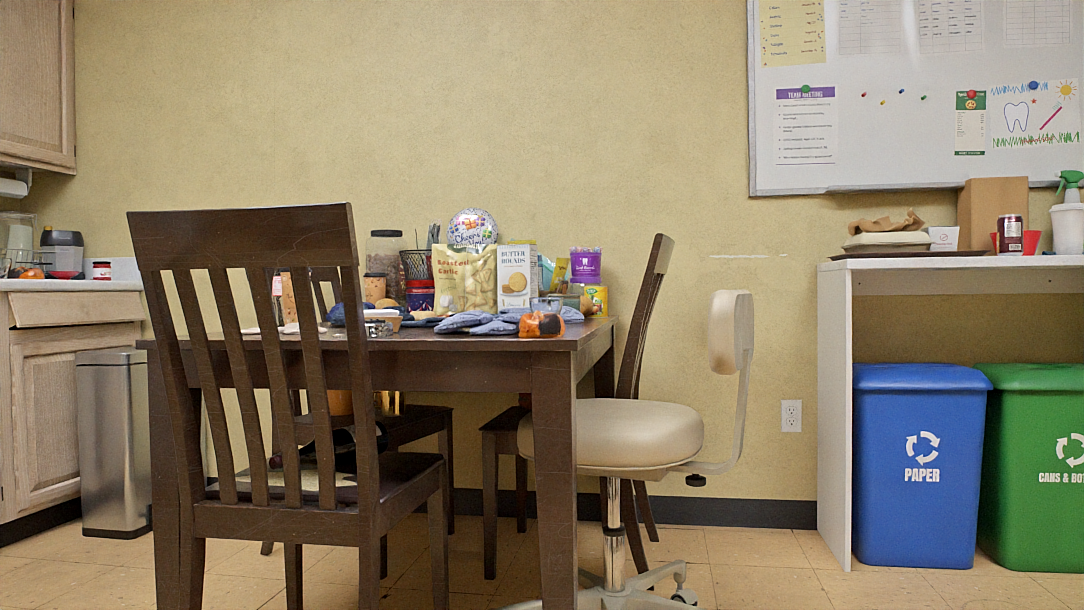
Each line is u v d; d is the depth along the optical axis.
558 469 1.240
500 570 2.054
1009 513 1.957
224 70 2.712
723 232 2.388
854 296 2.316
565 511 1.240
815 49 2.302
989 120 2.212
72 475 2.444
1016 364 2.087
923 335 2.280
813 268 2.338
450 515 2.349
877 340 2.307
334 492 1.273
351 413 2.178
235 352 1.232
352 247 1.154
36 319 2.269
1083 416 1.896
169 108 2.761
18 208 2.898
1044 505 1.929
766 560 2.095
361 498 1.247
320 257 1.152
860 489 2.034
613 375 2.355
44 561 2.133
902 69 2.255
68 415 2.424
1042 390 1.898
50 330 2.377
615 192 2.451
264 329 1.207
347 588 1.936
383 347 1.279
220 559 2.154
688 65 2.393
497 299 2.217
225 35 2.708
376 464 1.273
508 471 2.548
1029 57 2.185
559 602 1.247
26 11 2.583
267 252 1.152
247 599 1.867
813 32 2.301
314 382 1.228
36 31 2.628
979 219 2.116
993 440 2.019
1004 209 2.100
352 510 1.273
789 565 2.052
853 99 2.285
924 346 2.281
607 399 1.711
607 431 1.363
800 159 2.321
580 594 1.549
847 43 2.283
